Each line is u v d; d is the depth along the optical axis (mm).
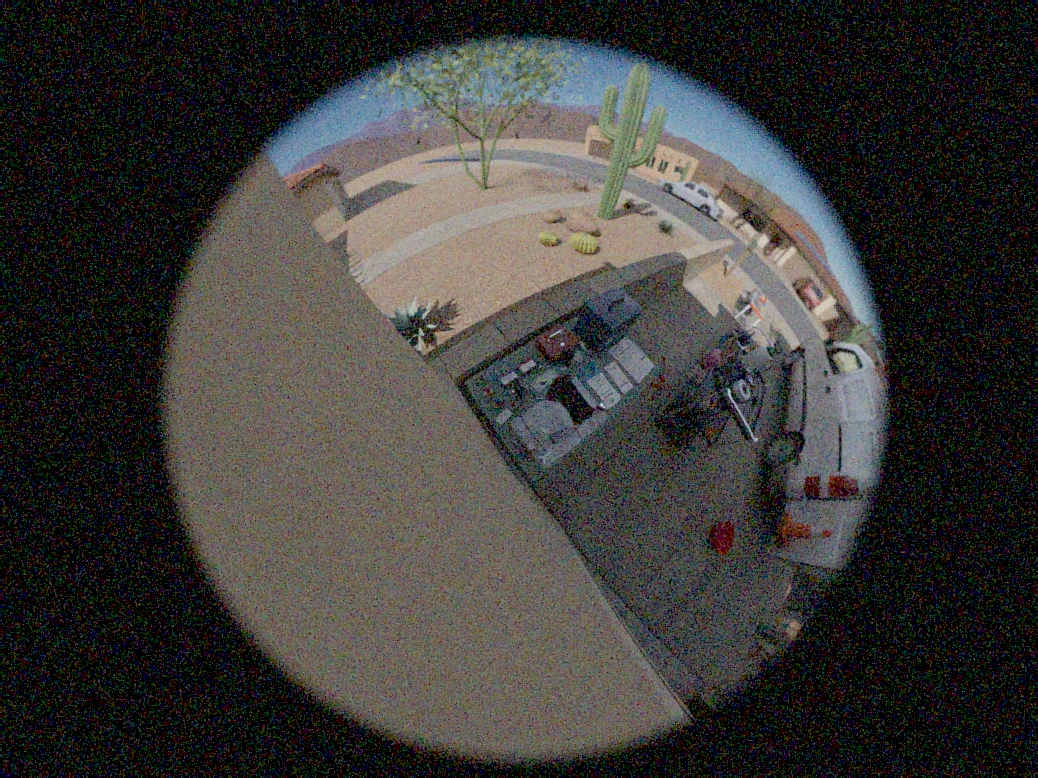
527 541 282
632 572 1236
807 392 1093
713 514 1346
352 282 195
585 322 1012
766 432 1605
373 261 2700
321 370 82
